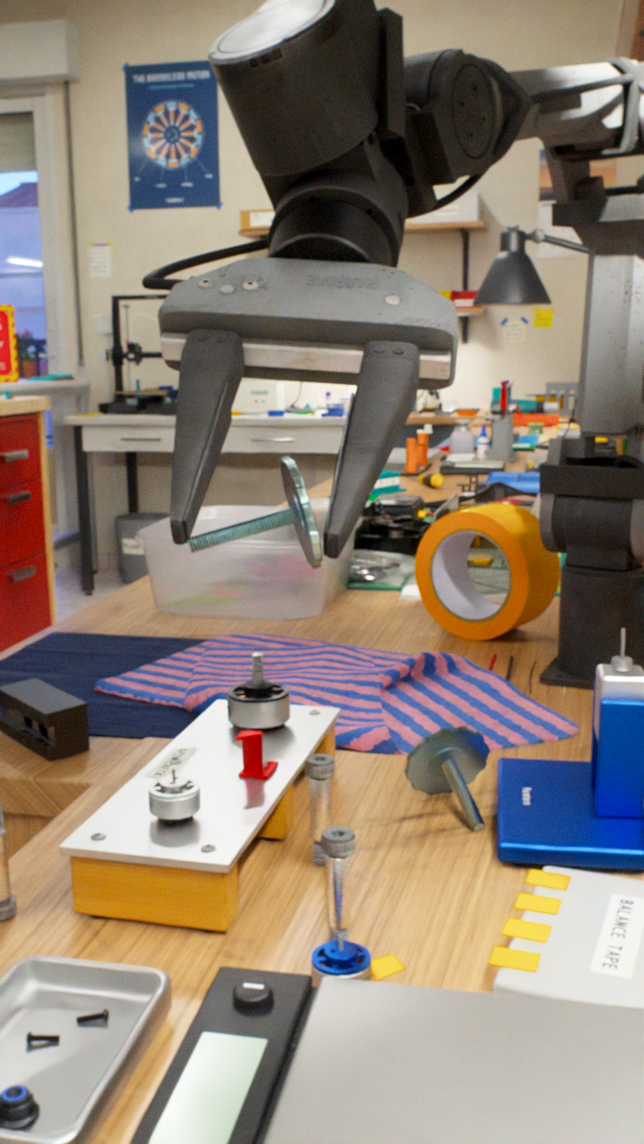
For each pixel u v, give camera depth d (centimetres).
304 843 42.8
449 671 85.1
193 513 36.1
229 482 489.8
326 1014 28.4
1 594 320.6
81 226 481.5
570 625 82.0
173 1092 25.9
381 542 132.8
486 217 442.0
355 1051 26.9
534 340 447.5
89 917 37.4
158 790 38.2
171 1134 24.4
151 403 447.5
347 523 35.2
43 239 487.7
